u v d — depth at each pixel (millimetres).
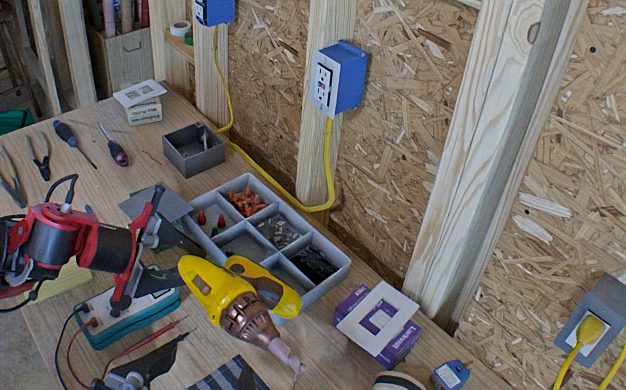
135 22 2746
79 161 1118
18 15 2642
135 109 1222
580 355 555
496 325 727
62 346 740
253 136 1321
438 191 759
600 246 556
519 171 741
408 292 890
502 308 708
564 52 632
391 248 1018
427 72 810
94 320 733
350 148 1023
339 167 1072
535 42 578
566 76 537
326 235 996
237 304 572
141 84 1302
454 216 748
